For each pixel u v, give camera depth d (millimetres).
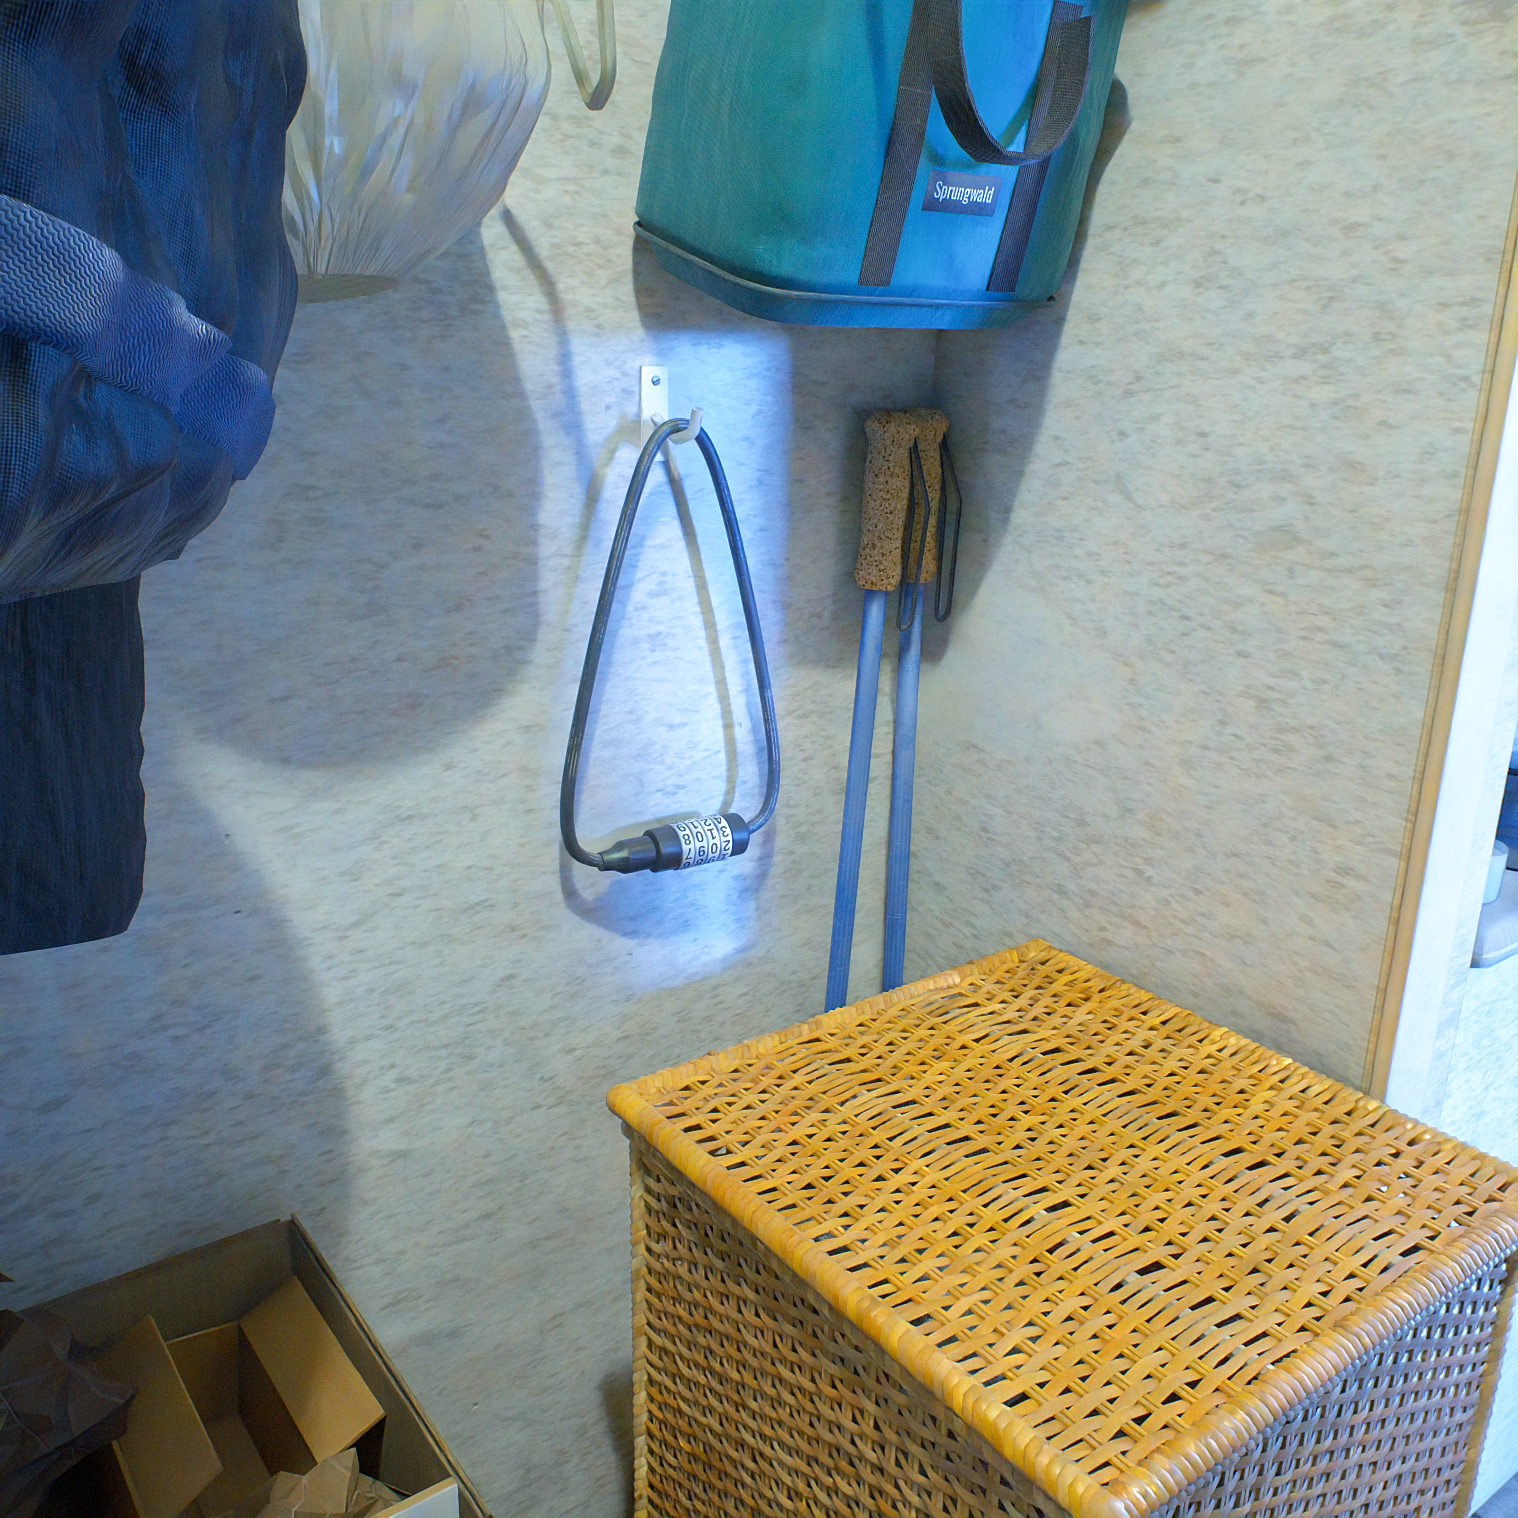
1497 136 733
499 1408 1108
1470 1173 800
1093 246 955
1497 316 748
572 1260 1114
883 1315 672
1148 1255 722
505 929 994
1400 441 803
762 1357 787
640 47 883
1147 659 978
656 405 954
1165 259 911
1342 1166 806
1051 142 805
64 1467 765
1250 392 877
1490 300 750
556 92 858
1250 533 894
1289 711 893
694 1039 1131
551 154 866
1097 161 941
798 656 1092
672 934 1088
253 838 865
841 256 808
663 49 840
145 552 424
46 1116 833
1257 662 906
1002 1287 699
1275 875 922
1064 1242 741
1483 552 776
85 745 646
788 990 1181
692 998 1118
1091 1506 567
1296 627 878
